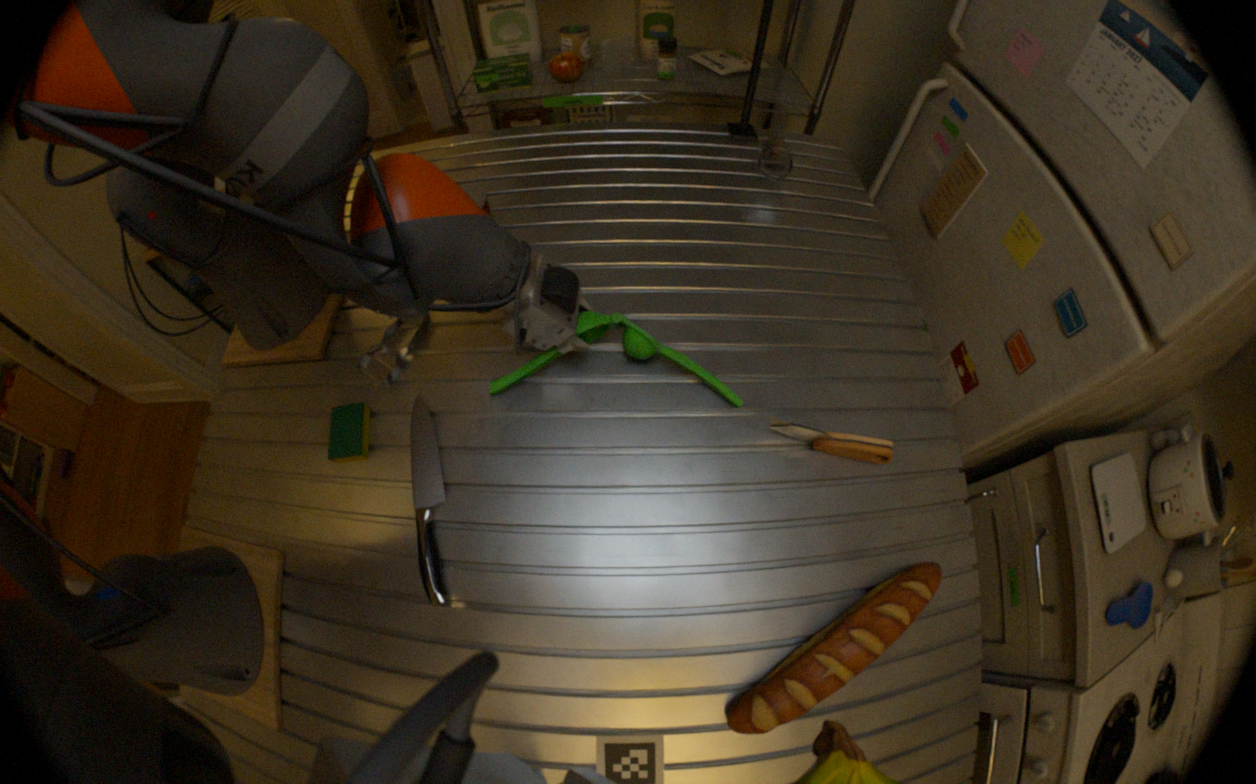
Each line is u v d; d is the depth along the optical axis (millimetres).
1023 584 567
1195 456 299
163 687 820
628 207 699
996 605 640
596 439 538
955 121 566
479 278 413
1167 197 177
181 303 1219
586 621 452
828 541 480
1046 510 544
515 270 440
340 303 633
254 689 374
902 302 628
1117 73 175
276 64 157
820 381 579
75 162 479
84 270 664
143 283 983
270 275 510
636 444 535
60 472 1257
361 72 1847
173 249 352
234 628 366
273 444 550
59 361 1266
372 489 513
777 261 650
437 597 445
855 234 682
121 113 85
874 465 516
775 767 371
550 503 507
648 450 544
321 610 445
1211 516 238
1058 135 336
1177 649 266
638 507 504
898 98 998
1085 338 374
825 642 400
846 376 569
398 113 2212
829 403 552
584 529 506
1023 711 428
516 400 560
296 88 178
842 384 563
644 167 745
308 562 470
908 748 359
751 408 551
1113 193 269
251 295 501
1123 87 177
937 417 540
